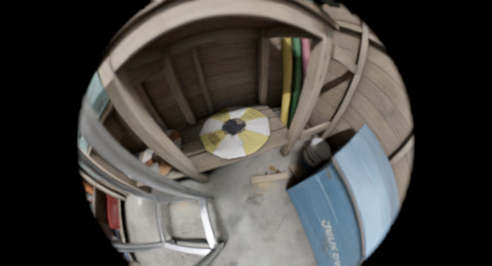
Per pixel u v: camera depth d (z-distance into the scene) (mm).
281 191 563
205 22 144
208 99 699
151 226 326
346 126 438
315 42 143
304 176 604
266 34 327
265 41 385
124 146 563
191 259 237
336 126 531
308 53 387
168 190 215
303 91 328
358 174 120
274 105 1042
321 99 592
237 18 158
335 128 547
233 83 707
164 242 217
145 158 521
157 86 449
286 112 728
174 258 194
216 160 521
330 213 182
